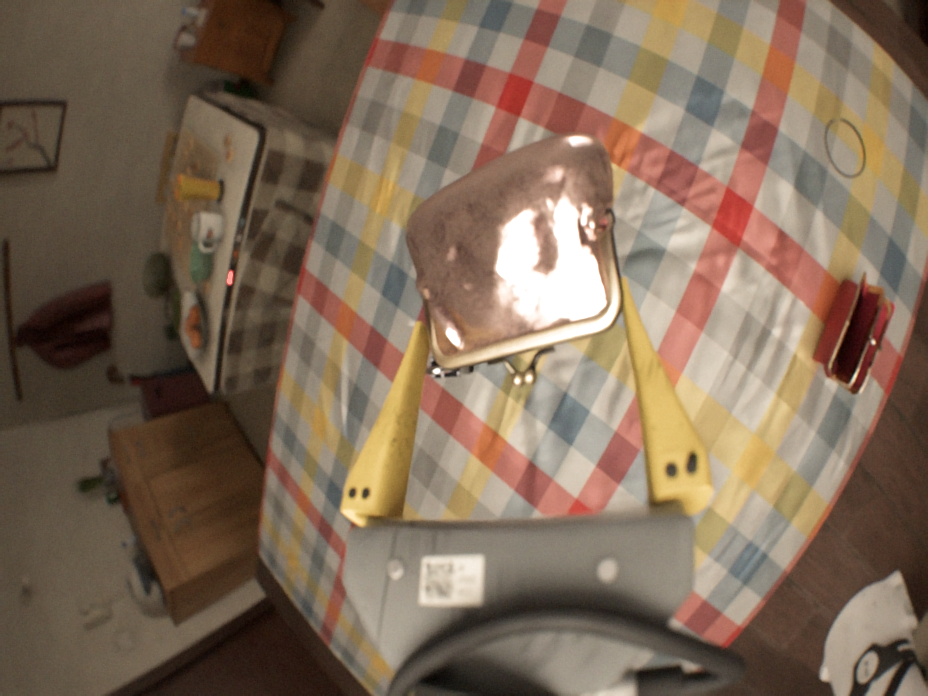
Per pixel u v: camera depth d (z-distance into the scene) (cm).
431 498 59.4
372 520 14.6
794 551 33.3
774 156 30.7
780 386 33.8
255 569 188.4
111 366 191.1
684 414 11.4
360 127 57.7
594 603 9.2
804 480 32.6
